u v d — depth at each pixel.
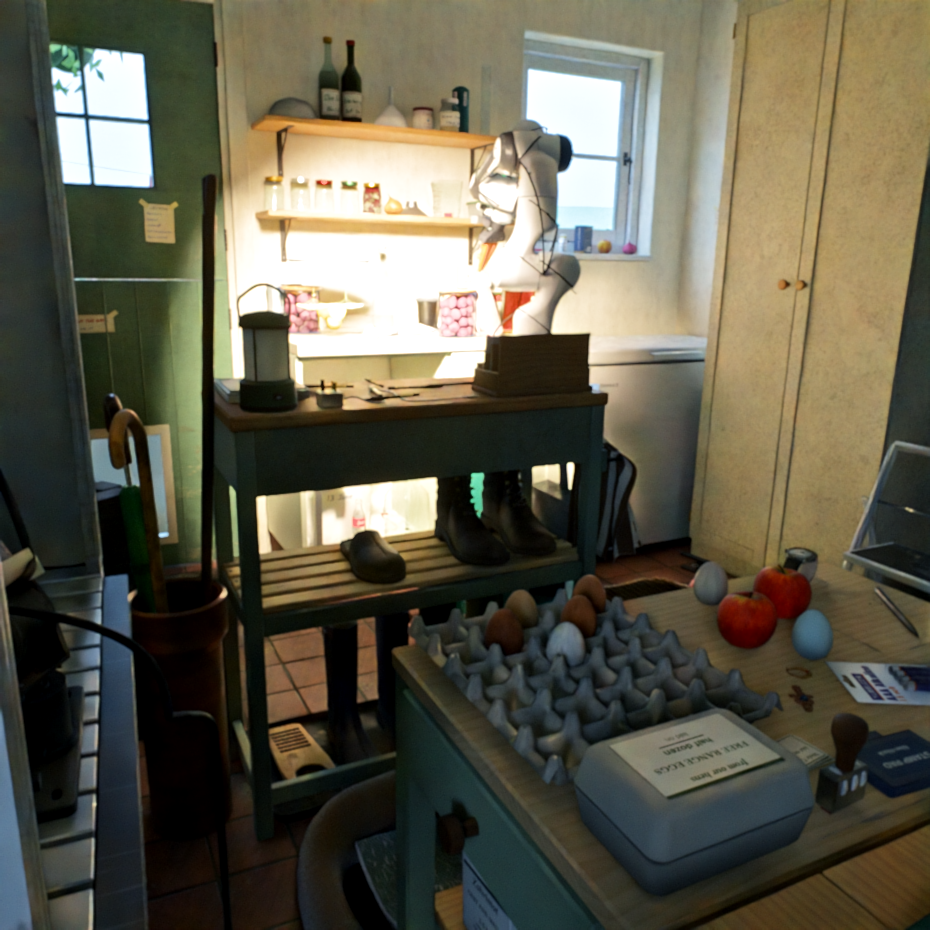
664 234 3.705
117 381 2.824
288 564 1.753
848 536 2.572
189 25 2.668
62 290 0.989
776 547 2.839
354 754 1.824
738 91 2.798
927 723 0.773
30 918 0.283
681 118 3.601
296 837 1.635
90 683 0.787
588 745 0.686
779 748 0.610
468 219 3.027
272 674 2.281
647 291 3.737
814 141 2.540
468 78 3.127
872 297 2.416
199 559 3.100
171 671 1.526
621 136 3.642
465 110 3.049
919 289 2.328
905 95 2.263
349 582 1.673
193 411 2.962
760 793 0.569
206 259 1.464
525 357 1.669
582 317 3.614
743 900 0.558
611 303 3.665
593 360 2.954
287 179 2.918
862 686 0.836
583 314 3.612
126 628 0.913
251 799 1.750
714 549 3.150
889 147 2.321
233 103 2.763
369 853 1.456
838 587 1.103
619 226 3.739
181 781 1.587
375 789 1.555
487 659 0.828
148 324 2.825
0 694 0.282
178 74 2.687
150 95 2.666
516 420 1.665
